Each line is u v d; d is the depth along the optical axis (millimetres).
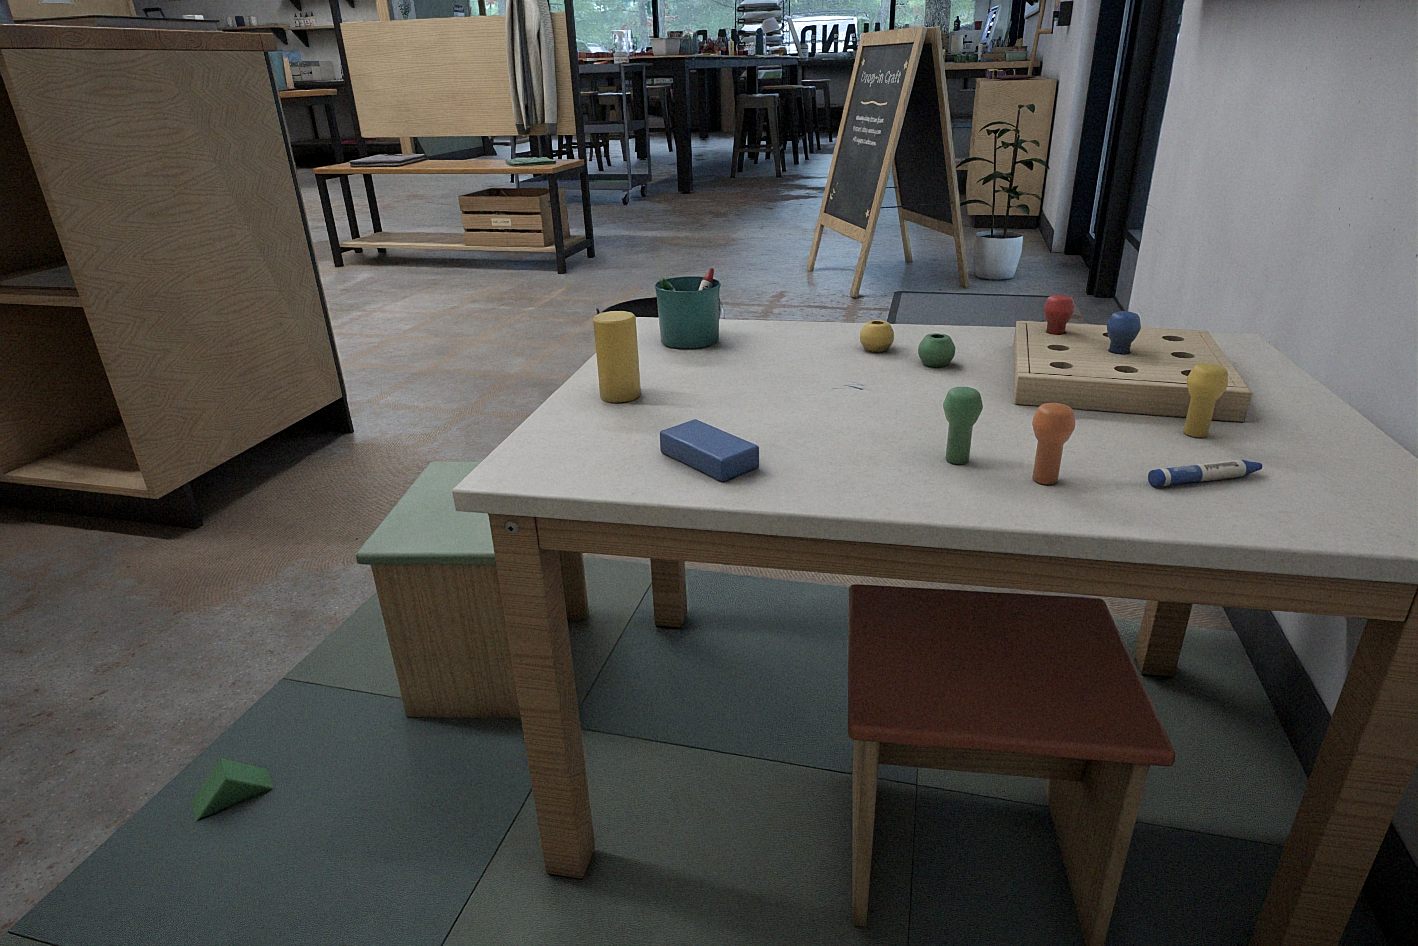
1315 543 612
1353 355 1039
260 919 921
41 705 1256
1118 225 3037
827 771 1089
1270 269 1321
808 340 1096
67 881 972
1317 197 1176
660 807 1044
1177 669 1249
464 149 9013
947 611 923
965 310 3047
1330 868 740
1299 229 1227
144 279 1577
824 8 36007
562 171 3718
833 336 1108
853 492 706
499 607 1114
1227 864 948
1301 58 1271
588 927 901
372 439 2141
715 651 1319
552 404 913
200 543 1684
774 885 940
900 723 769
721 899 927
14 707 1254
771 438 812
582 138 3890
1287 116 1305
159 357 1621
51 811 1072
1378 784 695
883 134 3149
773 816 1027
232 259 1770
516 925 906
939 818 1017
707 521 694
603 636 1362
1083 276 3487
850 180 3395
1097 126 3627
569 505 715
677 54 5888
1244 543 615
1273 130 1357
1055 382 850
